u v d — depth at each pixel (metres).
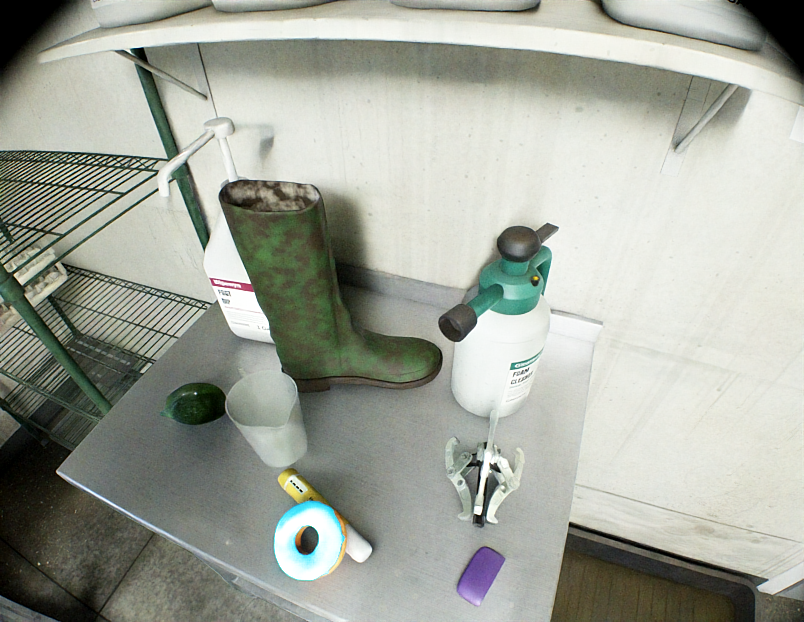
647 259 0.663
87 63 0.768
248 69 0.676
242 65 0.674
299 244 0.514
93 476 0.632
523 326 0.550
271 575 0.535
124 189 1.011
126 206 1.056
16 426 1.643
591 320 0.766
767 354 0.688
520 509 0.585
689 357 0.759
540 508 0.585
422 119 0.641
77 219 1.184
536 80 0.544
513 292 0.525
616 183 0.600
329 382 0.718
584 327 0.774
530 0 0.354
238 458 0.651
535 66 0.532
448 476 0.599
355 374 0.721
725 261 0.612
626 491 1.129
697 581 1.235
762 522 1.006
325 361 0.683
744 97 0.456
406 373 0.711
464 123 0.622
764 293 0.619
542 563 0.535
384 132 0.678
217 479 0.628
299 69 0.648
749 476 0.910
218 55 0.674
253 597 1.302
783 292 0.604
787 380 0.705
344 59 0.614
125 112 0.832
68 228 1.238
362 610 0.506
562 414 0.687
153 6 0.460
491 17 0.340
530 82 0.548
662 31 0.321
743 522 1.035
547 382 0.732
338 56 0.613
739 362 0.722
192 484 0.623
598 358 0.845
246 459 0.649
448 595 0.515
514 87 0.561
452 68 0.572
